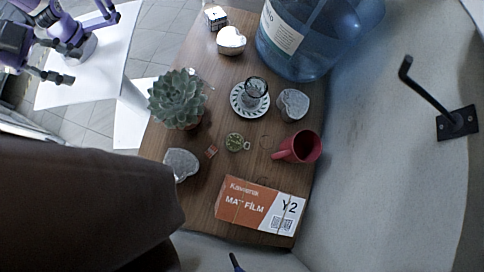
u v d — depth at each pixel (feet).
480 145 0.277
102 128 3.773
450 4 0.358
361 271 0.684
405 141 0.732
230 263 1.110
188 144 1.563
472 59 0.307
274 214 1.174
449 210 0.357
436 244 0.351
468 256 0.182
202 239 1.444
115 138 3.731
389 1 0.889
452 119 0.400
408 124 0.730
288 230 1.159
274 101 1.729
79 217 0.210
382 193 0.803
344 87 1.535
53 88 1.374
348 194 1.111
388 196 0.750
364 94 1.209
